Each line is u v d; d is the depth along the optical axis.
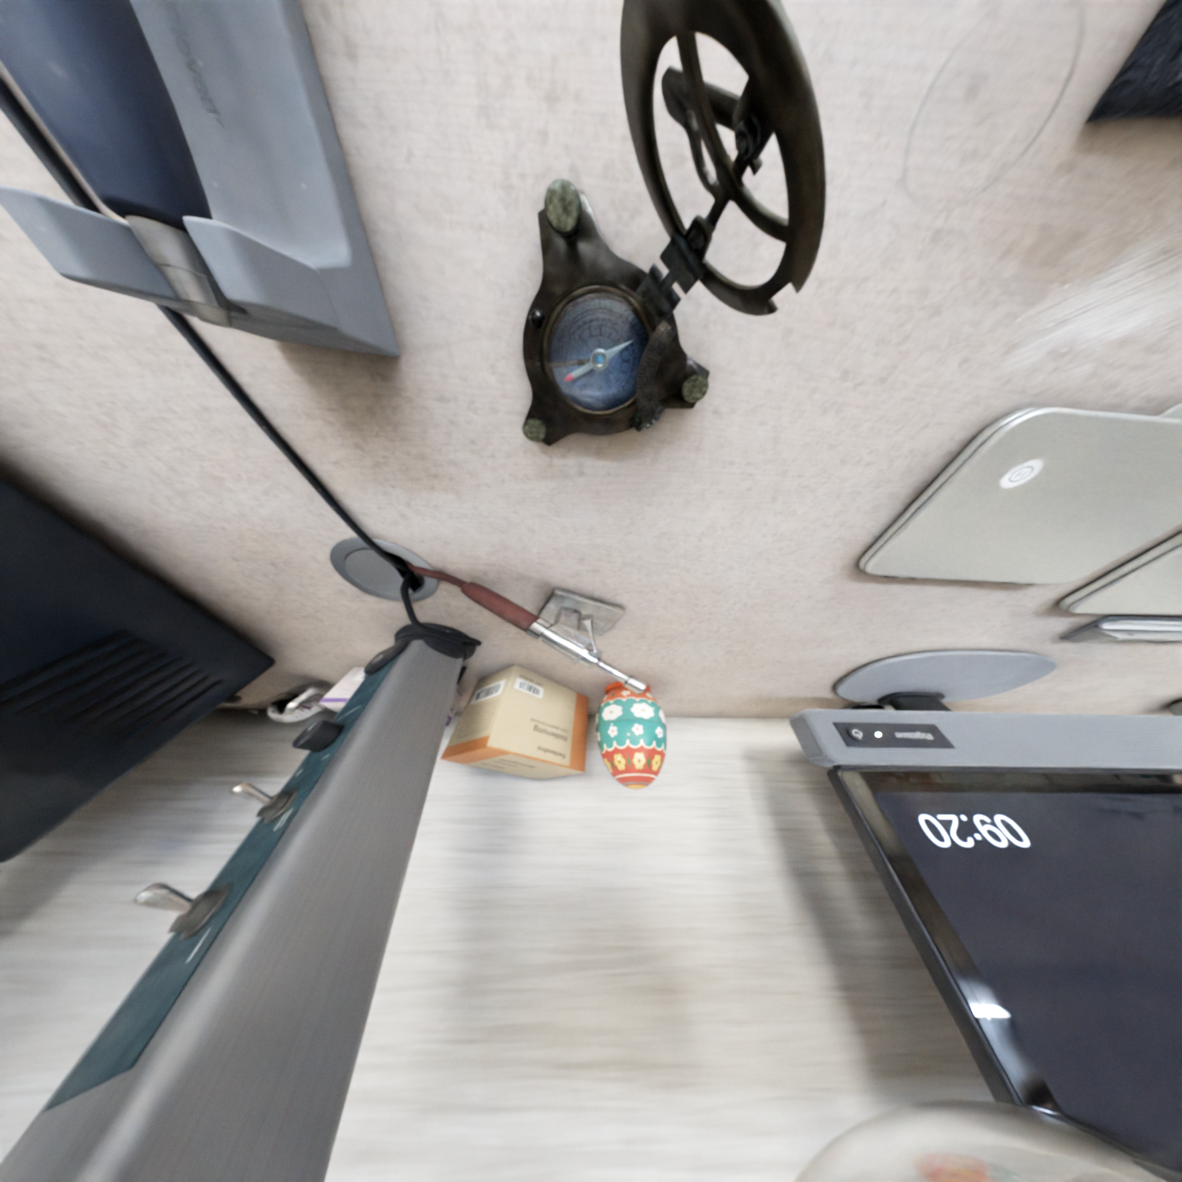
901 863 0.188
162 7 0.078
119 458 0.175
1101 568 0.242
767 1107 0.212
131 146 0.070
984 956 0.160
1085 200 0.108
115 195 0.073
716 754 0.437
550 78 0.091
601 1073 0.220
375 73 0.090
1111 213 0.110
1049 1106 0.128
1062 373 0.146
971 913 0.173
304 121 0.090
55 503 0.197
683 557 0.233
